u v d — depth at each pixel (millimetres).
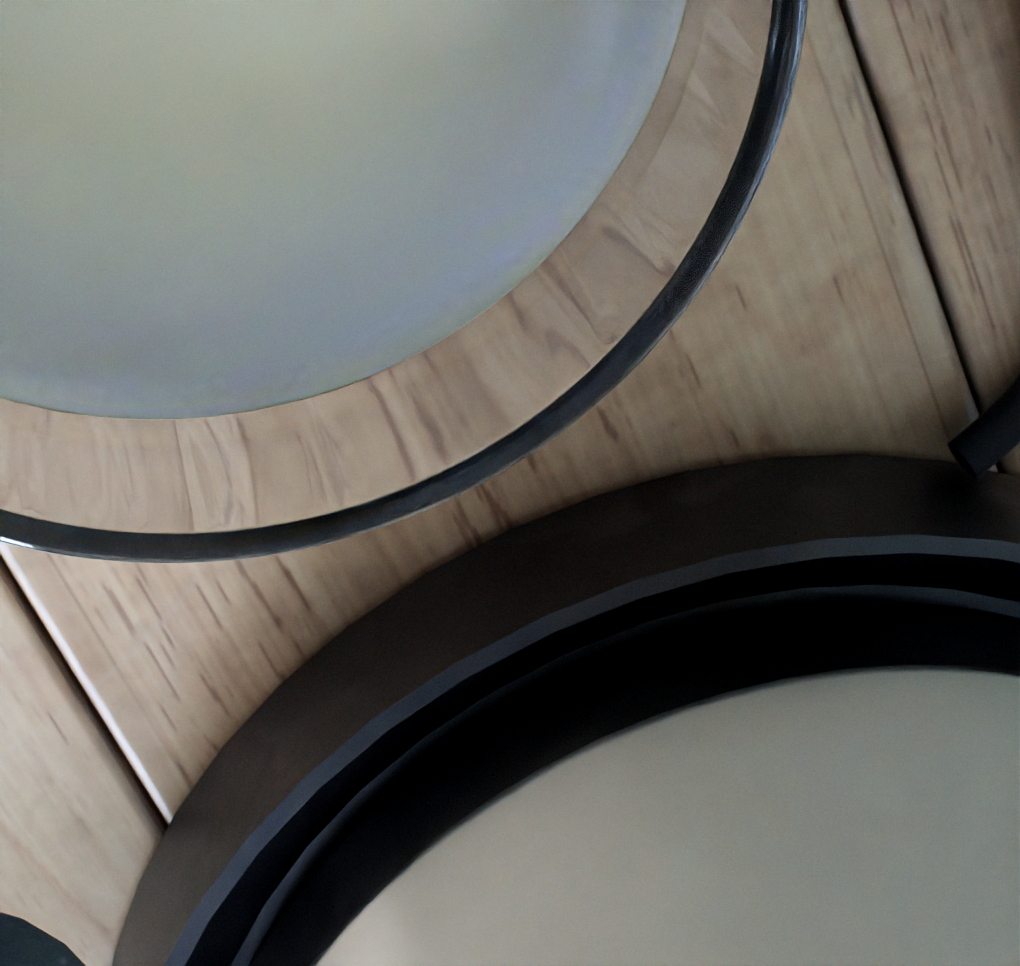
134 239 188
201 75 183
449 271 194
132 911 356
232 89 184
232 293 192
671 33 186
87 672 340
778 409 343
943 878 296
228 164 187
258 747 341
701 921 296
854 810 304
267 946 341
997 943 288
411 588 341
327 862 337
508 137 190
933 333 342
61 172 184
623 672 330
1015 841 301
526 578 331
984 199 334
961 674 328
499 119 190
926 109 326
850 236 332
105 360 192
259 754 340
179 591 337
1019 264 340
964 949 287
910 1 318
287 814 330
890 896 294
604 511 338
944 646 331
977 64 324
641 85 189
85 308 190
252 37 183
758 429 344
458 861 319
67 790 349
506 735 329
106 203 186
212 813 342
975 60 324
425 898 319
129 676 342
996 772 311
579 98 190
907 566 335
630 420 339
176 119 184
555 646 330
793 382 341
